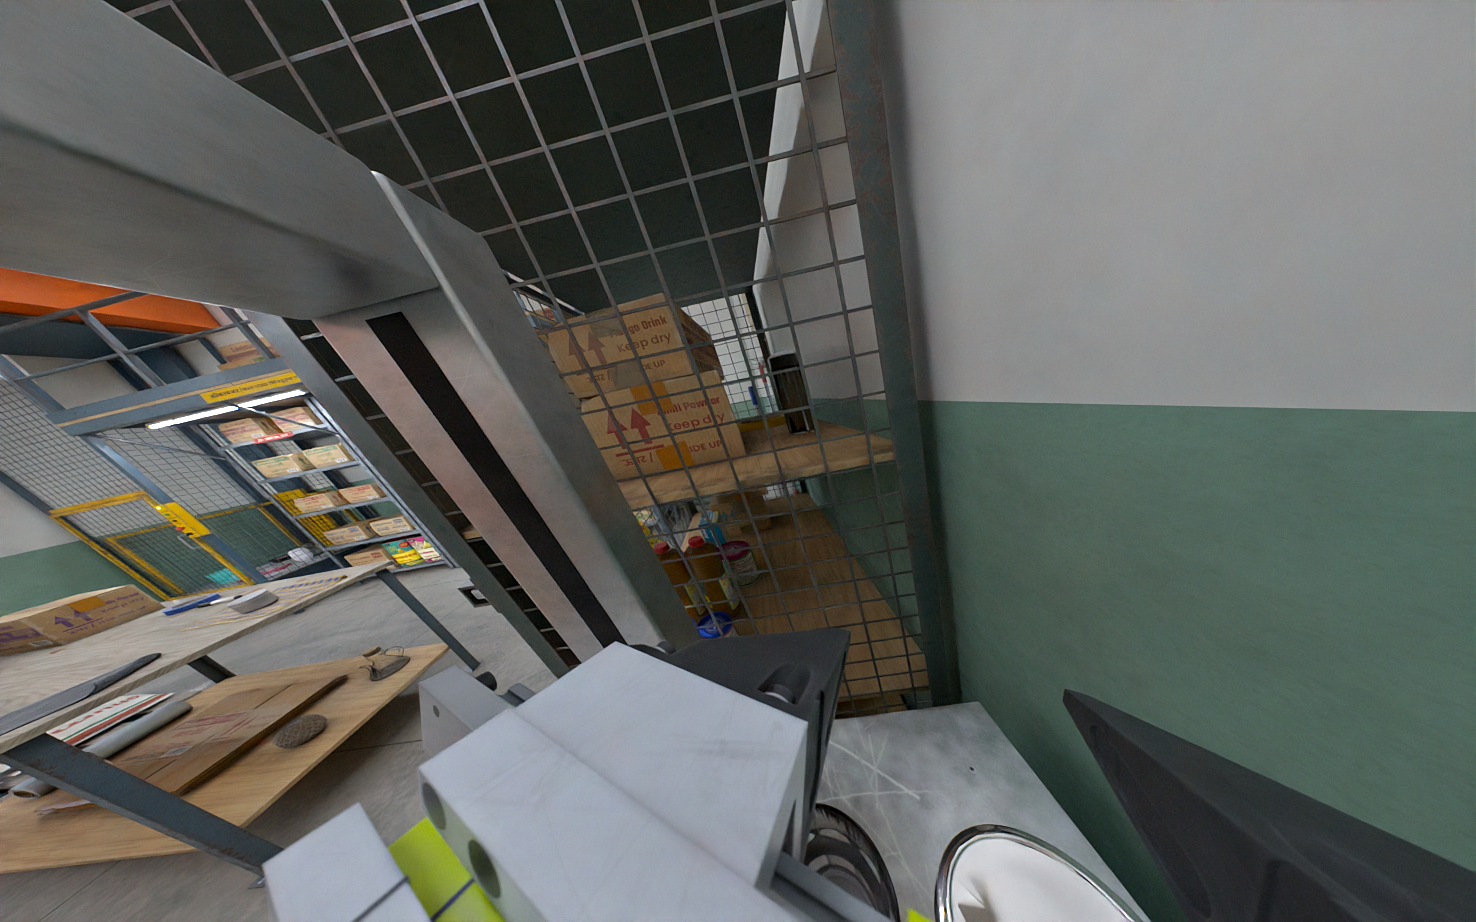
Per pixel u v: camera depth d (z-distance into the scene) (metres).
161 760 1.016
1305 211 0.096
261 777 0.920
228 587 2.366
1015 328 0.202
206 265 0.092
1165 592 0.167
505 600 0.403
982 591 0.338
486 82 0.316
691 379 0.425
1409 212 0.083
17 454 1.964
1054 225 0.162
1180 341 0.131
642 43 0.212
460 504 0.172
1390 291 0.088
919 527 0.363
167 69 0.073
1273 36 0.092
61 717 0.642
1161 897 0.236
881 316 0.276
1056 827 0.239
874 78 0.218
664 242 0.682
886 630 0.599
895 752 0.305
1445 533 0.091
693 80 0.355
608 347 0.413
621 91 0.351
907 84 0.222
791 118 0.418
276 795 0.860
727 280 0.976
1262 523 0.125
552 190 0.472
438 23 0.266
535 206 0.498
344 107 0.312
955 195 0.213
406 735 1.162
